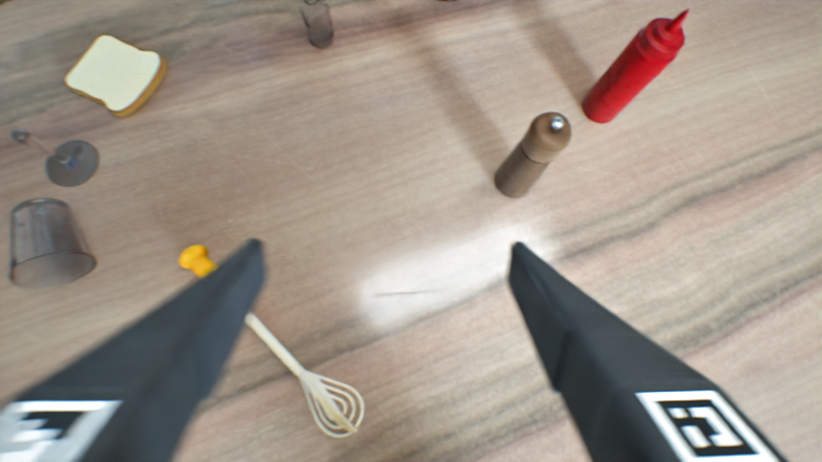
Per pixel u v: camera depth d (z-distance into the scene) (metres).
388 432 0.508
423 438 0.509
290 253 0.557
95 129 0.584
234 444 0.494
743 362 0.558
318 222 0.570
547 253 0.580
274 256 0.554
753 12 0.716
